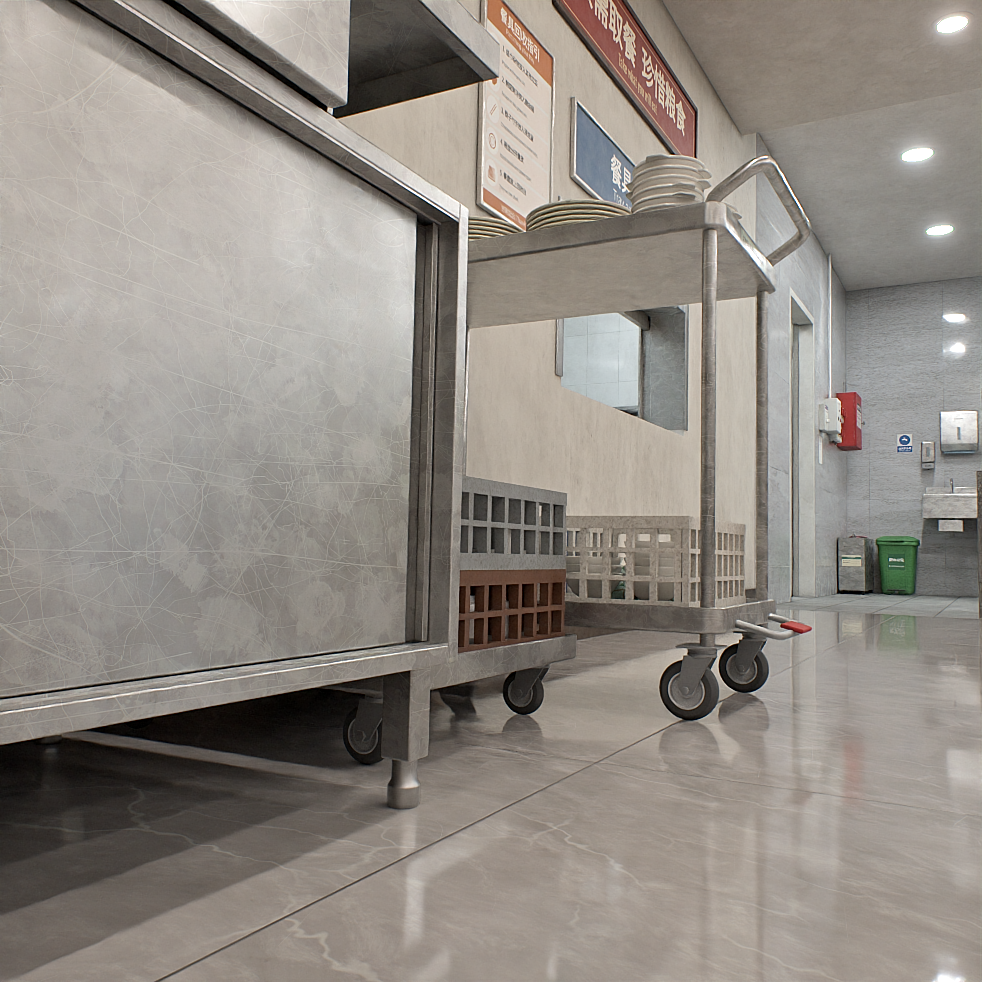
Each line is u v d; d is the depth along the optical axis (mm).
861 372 8444
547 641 1460
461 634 1278
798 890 763
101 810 949
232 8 698
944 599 7114
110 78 659
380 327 941
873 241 7229
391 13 1001
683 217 1575
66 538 621
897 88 4540
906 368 8268
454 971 601
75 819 917
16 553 590
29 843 842
